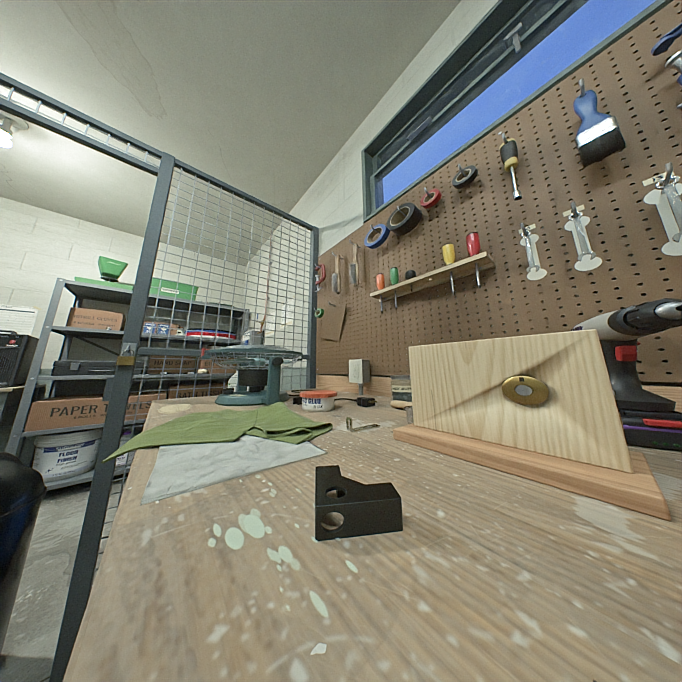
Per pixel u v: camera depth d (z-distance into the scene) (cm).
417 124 97.3
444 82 83.1
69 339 170.0
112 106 105.8
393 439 30.0
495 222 56.0
